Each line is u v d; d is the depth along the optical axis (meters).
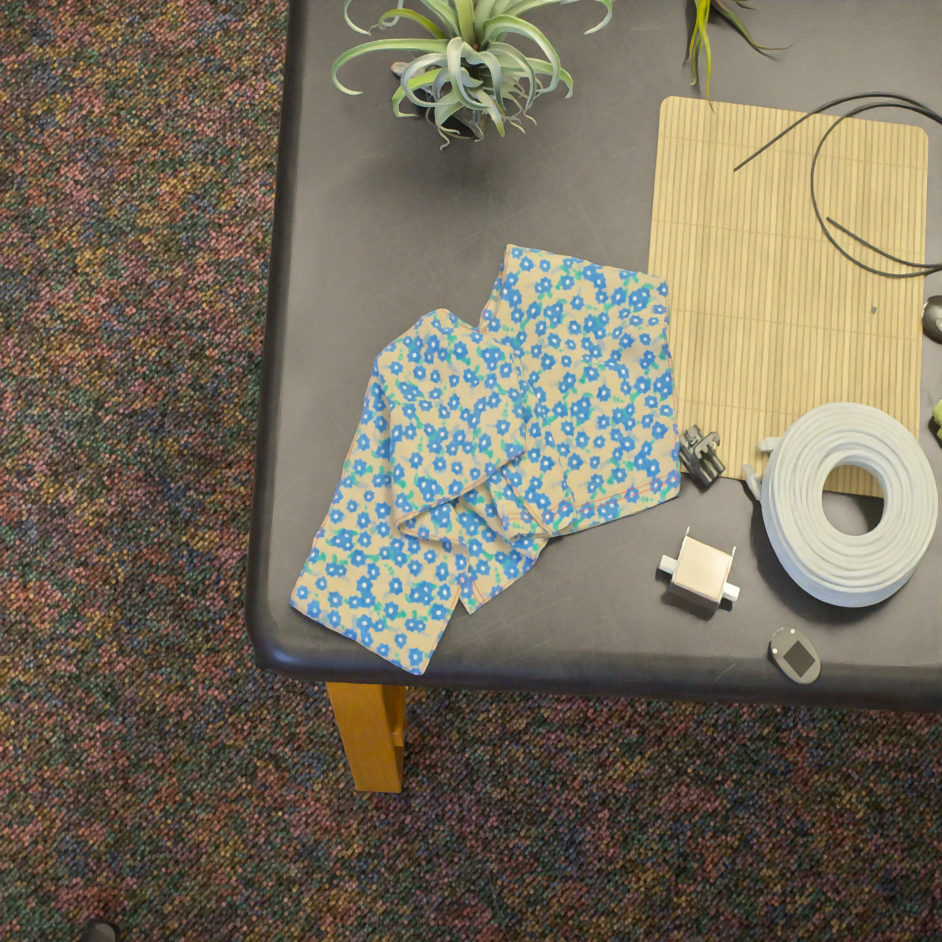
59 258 2.736
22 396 2.675
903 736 2.540
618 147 1.943
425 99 1.958
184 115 2.802
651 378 1.856
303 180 1.934
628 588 1.810
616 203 1.925
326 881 2.483
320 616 1.788
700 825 2.505
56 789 2.516
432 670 1.801
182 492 2.635
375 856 2.492
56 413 2.668
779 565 1.817
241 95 2.812
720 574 1.784
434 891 2.479
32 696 2.552
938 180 1.934
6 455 2.650
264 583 1.814
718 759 2.531
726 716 2.547
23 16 2.849
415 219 1.919
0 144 2.788
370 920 2.468
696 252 1.906
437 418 1.832
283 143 1.957
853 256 1.906
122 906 2.472
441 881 2.483
